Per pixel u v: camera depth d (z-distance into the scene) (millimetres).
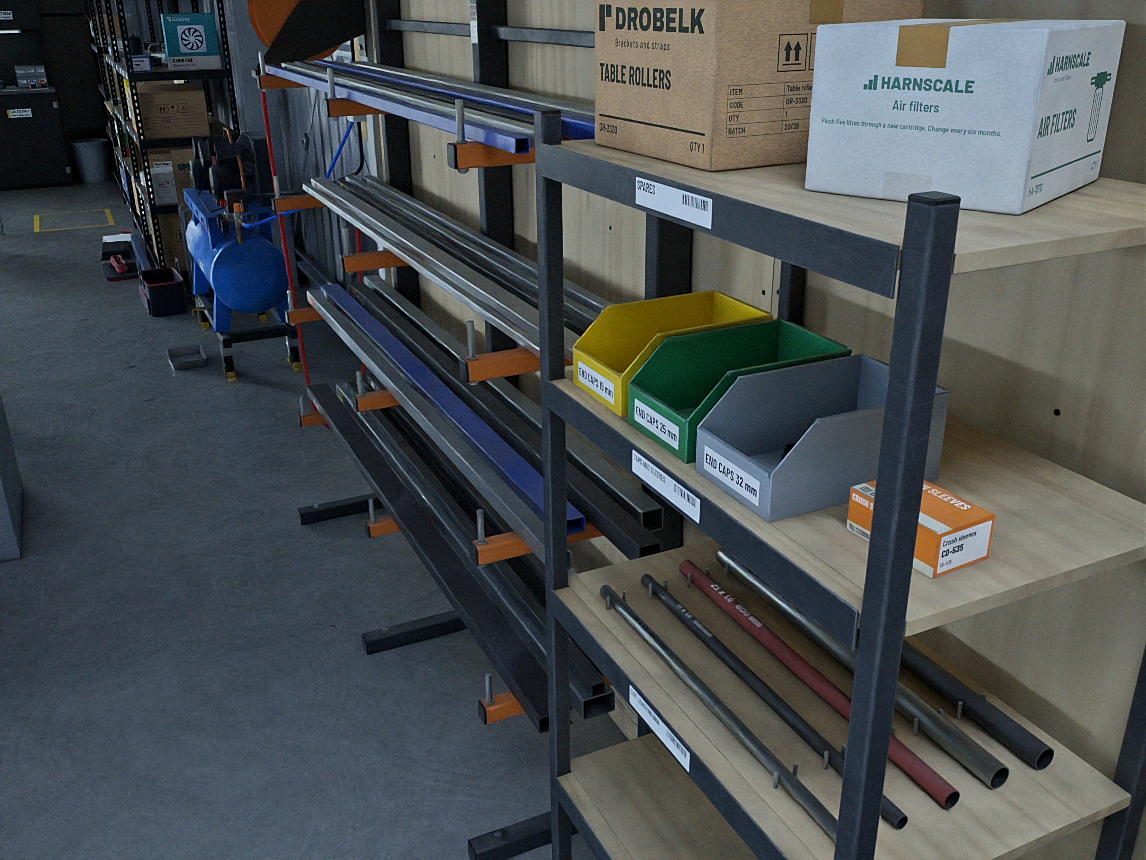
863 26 988
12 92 10128
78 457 4395
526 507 2087
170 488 4109
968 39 929
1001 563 1044
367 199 3236
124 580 3467
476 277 2327
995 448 1303
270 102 6450
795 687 1444
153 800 2518
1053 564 1041
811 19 1182
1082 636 1312
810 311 1696
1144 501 1198
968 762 1274
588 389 1491
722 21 1131
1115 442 1219
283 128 6816
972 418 1416
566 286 2231
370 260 2652
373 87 2436
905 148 996
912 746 1330
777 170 1201
